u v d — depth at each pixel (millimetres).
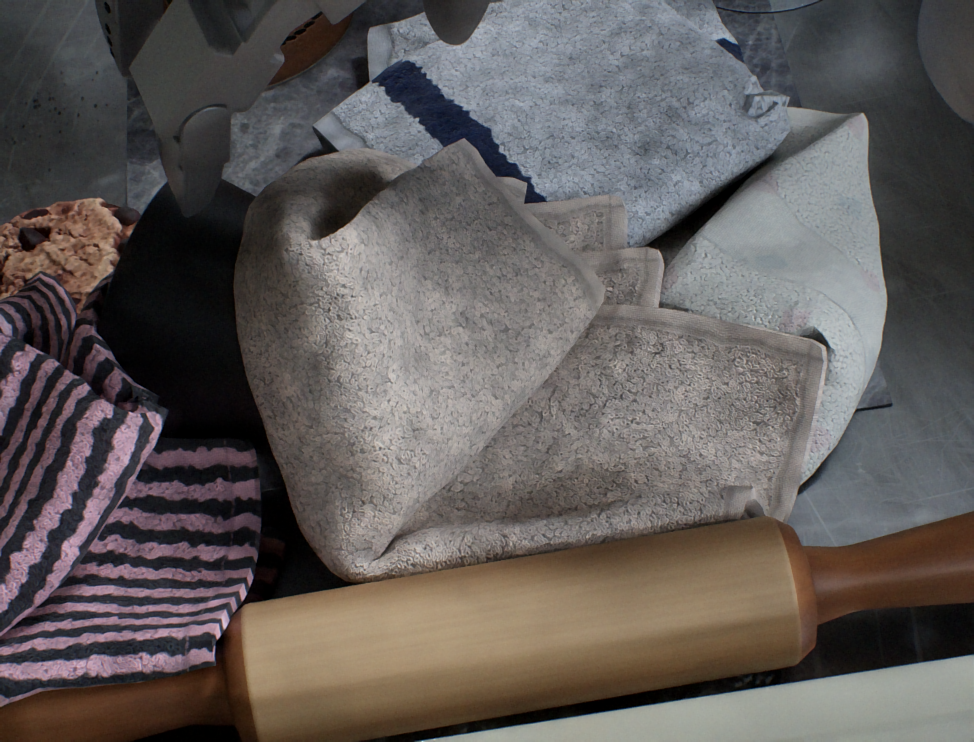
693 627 572
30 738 574
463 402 607
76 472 576
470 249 632
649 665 575
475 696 574
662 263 662
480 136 707
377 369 577
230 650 574
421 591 579
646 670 576
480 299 624
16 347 602
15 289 707
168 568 616
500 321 625
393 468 589
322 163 647
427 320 607
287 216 586
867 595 588
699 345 643
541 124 707
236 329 612
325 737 577
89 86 791
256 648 570
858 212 692
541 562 585
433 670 569
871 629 610
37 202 753
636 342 647
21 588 578
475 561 601
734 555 578
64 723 575
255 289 587
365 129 731
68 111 783
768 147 696
